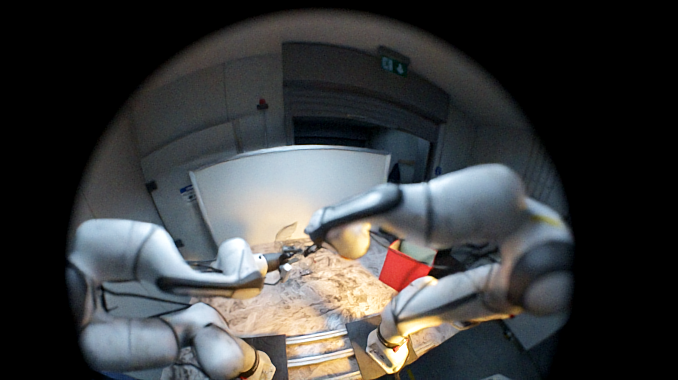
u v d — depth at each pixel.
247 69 0.479
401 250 0.964
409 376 1.036
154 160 0.631
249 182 0.992
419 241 0.191
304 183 1.102
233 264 0.305
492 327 1.175
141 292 0.752
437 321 0.247
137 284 0.717
